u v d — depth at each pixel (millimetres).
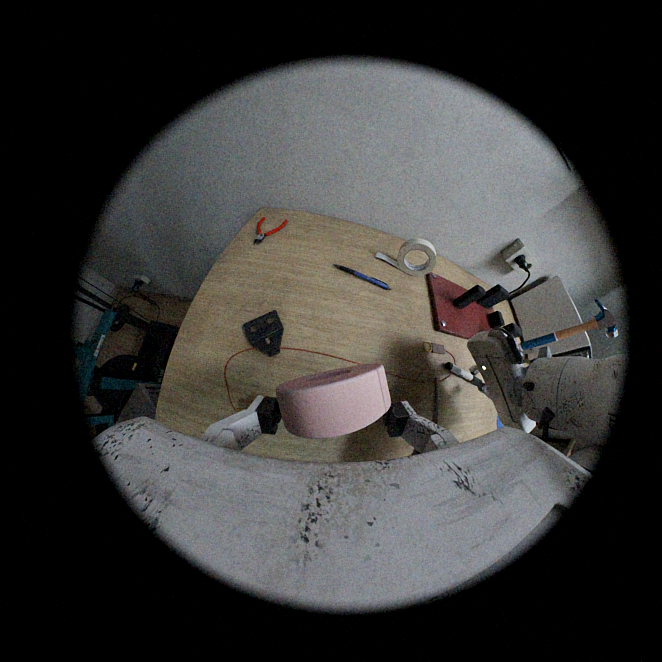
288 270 275
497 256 375
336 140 185
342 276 300
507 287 488
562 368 75
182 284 710
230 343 204
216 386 177
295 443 183
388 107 116
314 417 57
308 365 227
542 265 319
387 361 261
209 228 374
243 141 159
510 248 315
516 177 151
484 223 292
